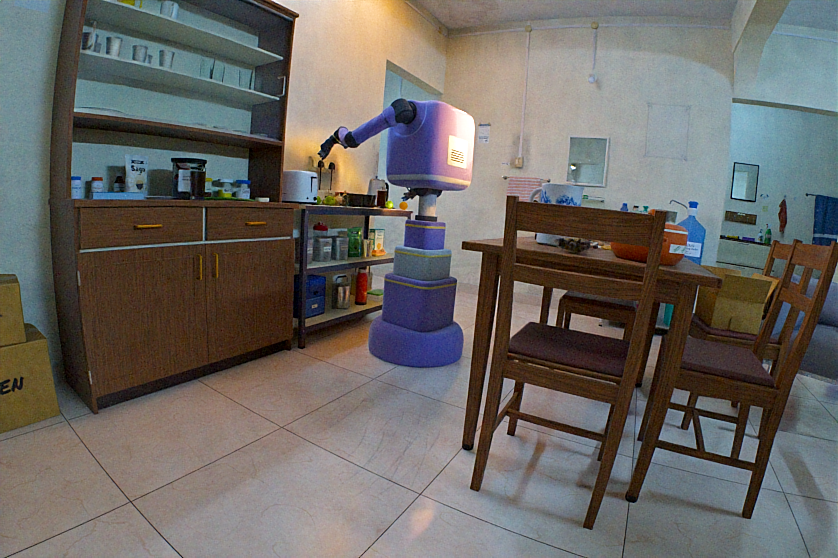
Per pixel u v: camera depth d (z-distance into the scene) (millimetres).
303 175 2212
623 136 3296
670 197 3163
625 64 3176
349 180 3087
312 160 2673
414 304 2206
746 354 1191
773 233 4156
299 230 2727
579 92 3432
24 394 1146
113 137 1557
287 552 895
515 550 955
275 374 1930
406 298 2237
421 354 2163
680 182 3101
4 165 1190
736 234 4413
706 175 2977
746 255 4117
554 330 1362
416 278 2228
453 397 1854
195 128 1632
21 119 1207
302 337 2293
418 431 1538
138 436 1263
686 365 1095
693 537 953
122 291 1375
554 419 1687
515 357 1155
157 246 1494
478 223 4132
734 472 1249
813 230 3823
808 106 2417
